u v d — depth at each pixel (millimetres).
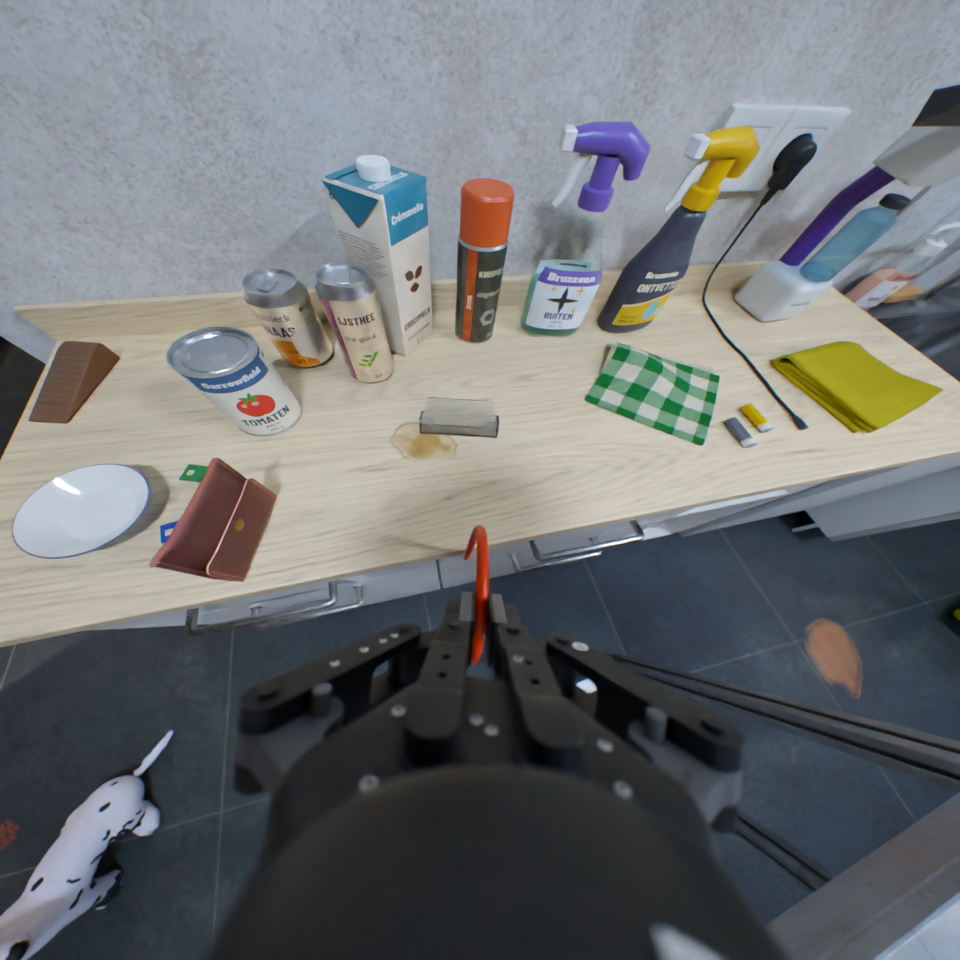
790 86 361
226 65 270
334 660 100
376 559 322
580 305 452
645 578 1212
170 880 778
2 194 310
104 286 399
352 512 344
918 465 652
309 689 87
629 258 518
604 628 1117
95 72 260
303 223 383
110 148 298
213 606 425
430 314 452
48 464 348
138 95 275
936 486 950
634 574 1217
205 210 353
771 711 517
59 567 299
